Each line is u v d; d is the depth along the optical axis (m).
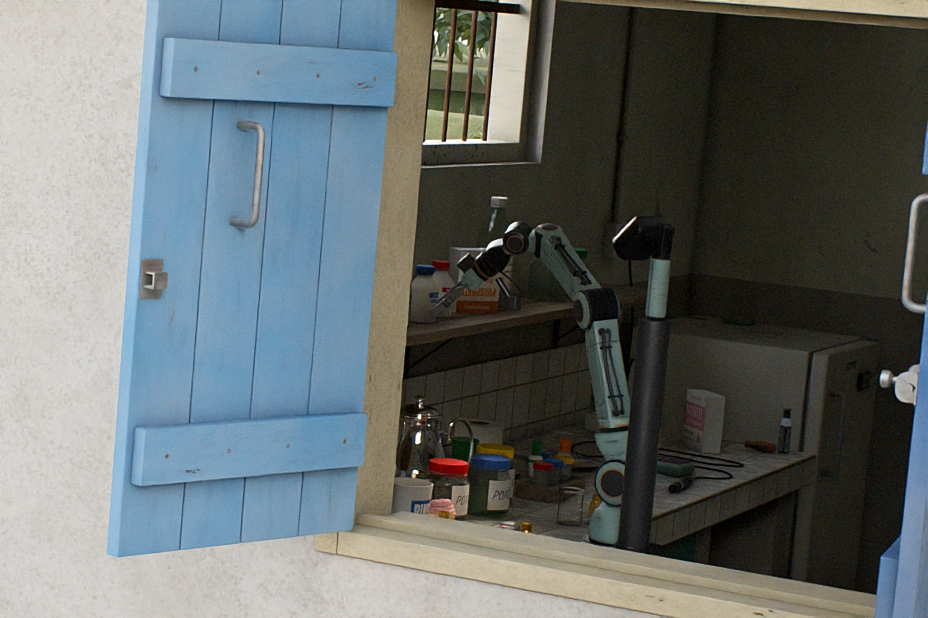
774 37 7.042
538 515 5.255
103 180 3.643
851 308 6.992
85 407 3.680
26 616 3.750
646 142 6.746
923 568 2.761
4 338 3.737
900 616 2.737
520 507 5.326
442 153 5.743
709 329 6.754
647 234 4.252
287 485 3.382
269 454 3.323
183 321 3.216
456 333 5.331
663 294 4.242
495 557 3.401
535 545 3.439
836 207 6.993
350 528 3.475
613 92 6.496
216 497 3.296
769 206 7.078
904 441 6.948
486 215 5.897
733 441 6.334
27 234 3.707
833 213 6.998
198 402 3.252
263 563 3.563
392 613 3.477
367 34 3.370
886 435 6.970
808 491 6.470
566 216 6.323
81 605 3.705
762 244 7.094
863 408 6.768
